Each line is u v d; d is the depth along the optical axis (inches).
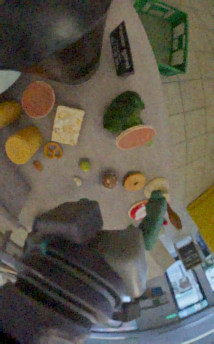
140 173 13.32
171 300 79.14
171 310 65.53
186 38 20.83
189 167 54.33
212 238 45.92
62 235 2.24
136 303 2.68
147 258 49.86
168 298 83.29
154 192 6.35
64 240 2.19
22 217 14.81
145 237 3.38
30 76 7.49
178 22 20.64
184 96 38.38
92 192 13.94
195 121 43.61
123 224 17.84
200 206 63.14
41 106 8.76
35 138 8.80
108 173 12.35
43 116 9.31
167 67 25.30
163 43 28.41
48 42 4.97
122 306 2.43
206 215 56.89
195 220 60.11
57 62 2.56
